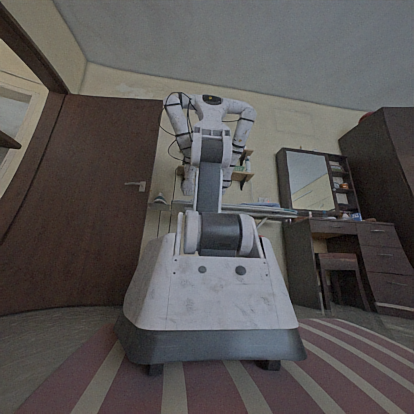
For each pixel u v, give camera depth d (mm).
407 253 1857
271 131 2629
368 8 2134
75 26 2257
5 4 1727
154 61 2448
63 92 2128
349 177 2415
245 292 551
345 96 2864
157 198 1628
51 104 2079
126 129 2014
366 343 871
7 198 1700
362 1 2094
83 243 1596
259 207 1685
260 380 518
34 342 871
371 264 1712
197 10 2033
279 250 2073
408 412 570
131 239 1631
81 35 2303
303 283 1734
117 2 2065
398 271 1731
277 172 2415
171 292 527
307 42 2249
